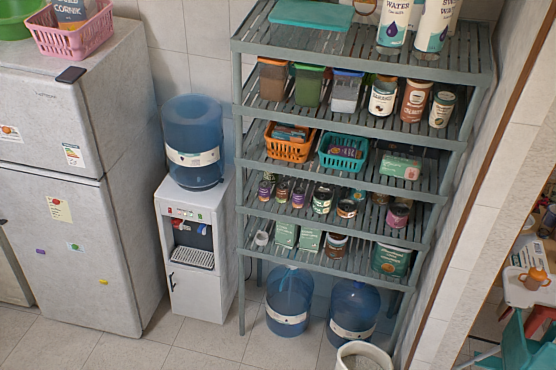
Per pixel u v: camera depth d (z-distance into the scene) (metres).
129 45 2.097
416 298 2.385
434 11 1.544
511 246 1.657
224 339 2.894
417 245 2.103
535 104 1.336
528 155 1.433
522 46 1.424
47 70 1.840
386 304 3.022
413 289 2.282
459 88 2.004
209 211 2.330
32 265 2.590
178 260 2.634
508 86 1.473
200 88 2.357
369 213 2.227
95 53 1.948
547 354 1.908
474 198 1.570
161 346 2.854
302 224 2.196
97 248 2.362
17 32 1.958
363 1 1.780
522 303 2.210
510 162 1.460
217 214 2.351
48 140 1.974
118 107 2.099
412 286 2.275
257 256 2.416
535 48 1.272
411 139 1.783
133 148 2.294
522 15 1.508
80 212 2.218
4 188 2.236
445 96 1.754
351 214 2.183
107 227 2.240
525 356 2.020
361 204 2.268
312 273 3.015
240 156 2.042
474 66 1.630
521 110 1.354
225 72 2.267
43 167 2.084
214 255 2.534
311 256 2.398
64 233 2.347
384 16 1.605
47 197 2.204
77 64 1.881
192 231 2.625
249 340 2.893
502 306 3.044
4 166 2.143
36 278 2.662
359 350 2.598
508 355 2.204
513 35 1.558
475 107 1.653
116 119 2.101
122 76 2.086
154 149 2.514
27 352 2.821
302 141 1.992
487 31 1.816
